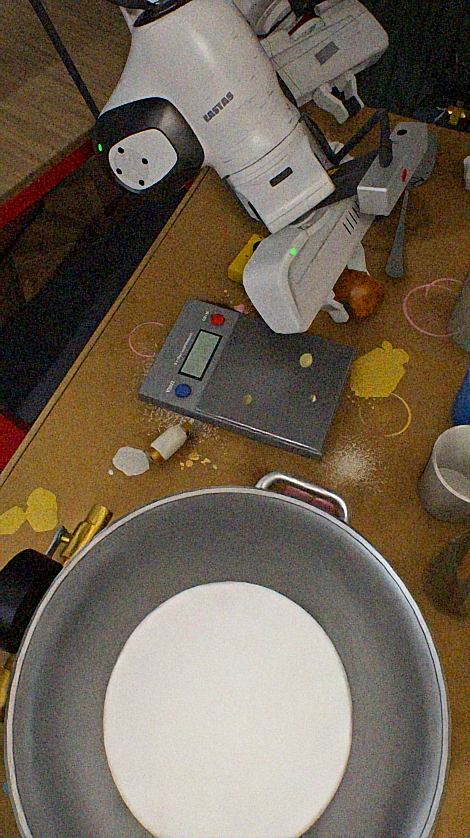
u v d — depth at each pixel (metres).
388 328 0.648
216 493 0.341
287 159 0.499
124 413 0.591
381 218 0.729
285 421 0.565
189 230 0.713
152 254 0.693
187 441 0.577
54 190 1.966
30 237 1.863
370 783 0.359
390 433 0.586
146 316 0.650
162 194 0.544
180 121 0.486
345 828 0.352
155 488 0.553
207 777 0.439
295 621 0.494
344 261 0.593
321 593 0.428
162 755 0.445
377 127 0.813
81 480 0.556
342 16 0.721
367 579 0.335
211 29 0.442
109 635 0.426
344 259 0.592
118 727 0.454
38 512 0.539
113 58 0.948
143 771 0.440
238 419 0.565
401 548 0.531
